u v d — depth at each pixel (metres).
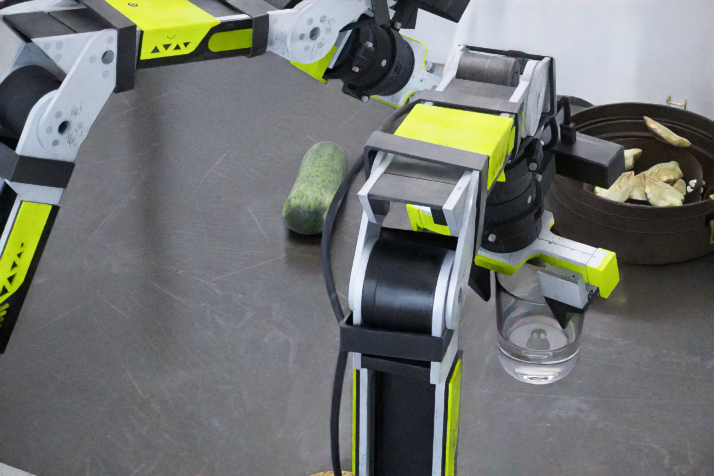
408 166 1.190
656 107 2.042
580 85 2.191
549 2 2.138
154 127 2.134
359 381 1.234
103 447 1.672
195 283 1.882
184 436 1.686
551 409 1.723
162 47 1.440
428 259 1.168
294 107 2.175
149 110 2.165
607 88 2.161
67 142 1.421
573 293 1.462
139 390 1.740
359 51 1.588
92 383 1.747
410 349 1.178
